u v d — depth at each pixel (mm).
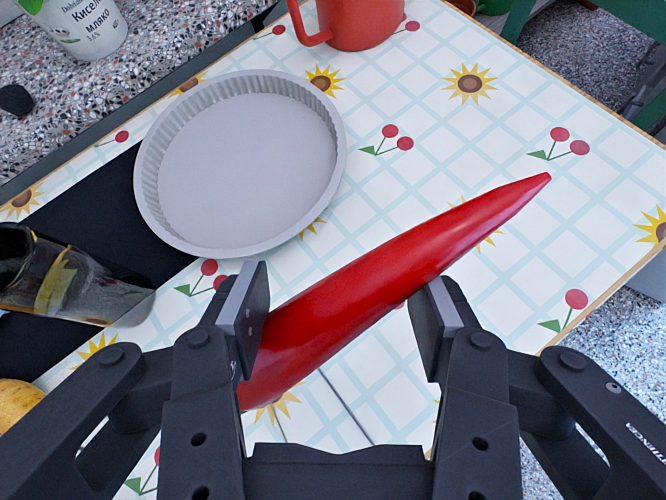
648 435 61
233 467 52
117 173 488
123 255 444
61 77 514
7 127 493
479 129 442
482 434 56
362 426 348
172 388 71
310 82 503
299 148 461
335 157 449
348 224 422
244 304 97
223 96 502
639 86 1224
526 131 433
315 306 109
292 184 444
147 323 413
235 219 438
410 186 428
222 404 62
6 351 420
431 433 338
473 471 51
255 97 499
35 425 64
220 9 519
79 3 447
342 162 413
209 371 75
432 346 95
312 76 506
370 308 105
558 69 1331
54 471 60
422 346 106
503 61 472
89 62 517
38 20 453
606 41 1345
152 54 506
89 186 487
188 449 55
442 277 116
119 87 506
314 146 459
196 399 63
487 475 51
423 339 105
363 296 104
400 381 357
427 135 449
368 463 59
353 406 355
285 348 112
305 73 509
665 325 1001
